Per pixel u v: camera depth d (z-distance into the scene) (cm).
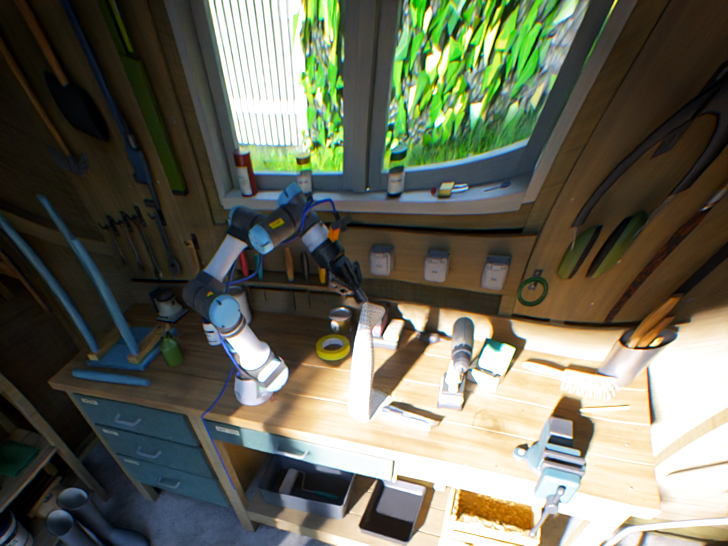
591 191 99.1
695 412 138.4
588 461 101.6
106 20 112.8
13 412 202.2
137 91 116.4
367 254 124.9
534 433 108.8
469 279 119.3
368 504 174.4
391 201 108.9
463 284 121.3
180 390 135.2
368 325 99.6
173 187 126.5
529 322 123.1
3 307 190.9
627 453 101.8
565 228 103.3
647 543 177.4
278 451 126.6
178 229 141.4
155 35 112.6
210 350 147.7
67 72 127.2
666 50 91.1
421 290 137.4
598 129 94.8
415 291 138.6
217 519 209.8
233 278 153.0
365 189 114.6
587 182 98.4
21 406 162.1
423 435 112.3
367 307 96.6
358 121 105.5
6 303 191.6
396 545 166.8
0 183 172.3
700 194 99.2
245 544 199.3
